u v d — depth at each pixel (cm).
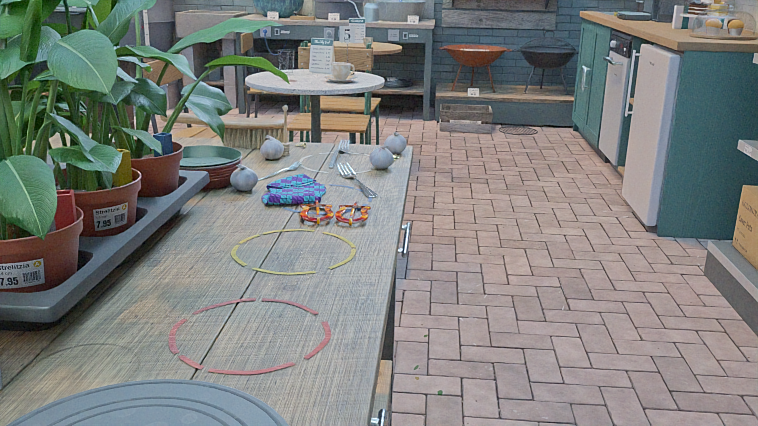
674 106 338.6
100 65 73.3
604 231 359.6
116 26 98.7
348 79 305.0
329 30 591.6
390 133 561.1
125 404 63.7
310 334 84.1
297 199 128.7
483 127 565.7
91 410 62.7
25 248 79.4
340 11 604.3
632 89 423.2
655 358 241.8
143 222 102.7
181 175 125.8
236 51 604.4
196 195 133.5
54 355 78.4
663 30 385.0
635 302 283.2
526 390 221.6
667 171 343.8
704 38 341.9
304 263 104.1
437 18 645.3
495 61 652.6
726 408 214.8
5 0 81.1
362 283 98.0
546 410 211.7
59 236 81.9
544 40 599.0
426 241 340.8
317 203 124.5
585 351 246.1
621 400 217.6
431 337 252.1
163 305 90.4
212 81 640.7
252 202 130.3
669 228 352.1
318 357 79.2
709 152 339.4
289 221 121.0
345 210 123.7
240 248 109.0
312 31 593.9
